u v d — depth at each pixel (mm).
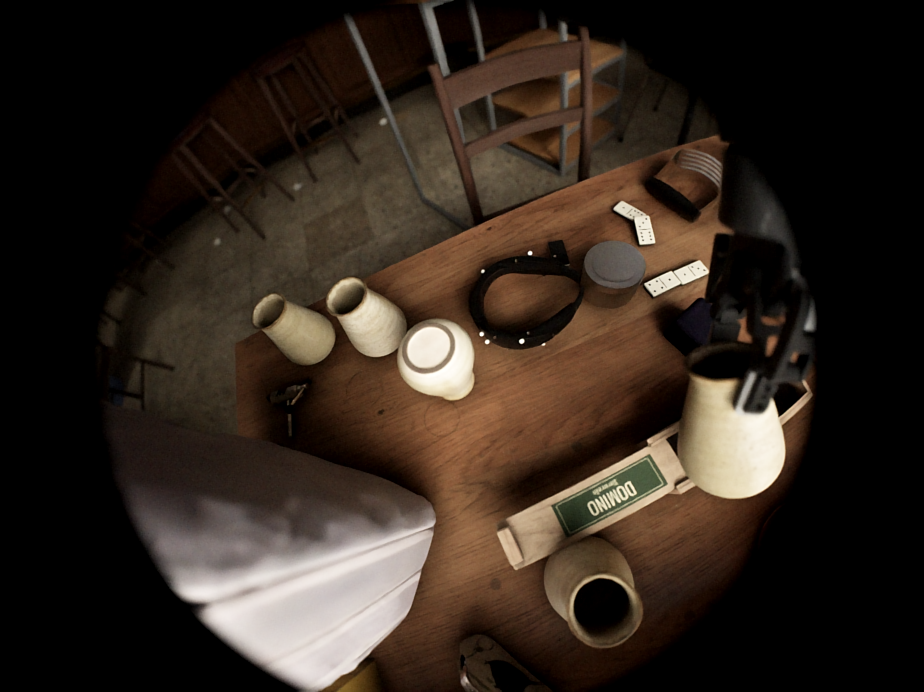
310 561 151
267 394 526
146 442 149
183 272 2050
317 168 2080
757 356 175
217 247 2039
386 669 335
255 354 566
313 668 159
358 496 250
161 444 157
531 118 735
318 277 1657
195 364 1662
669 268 440
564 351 433
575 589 234
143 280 2207
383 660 340
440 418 439
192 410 1543
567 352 431
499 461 400
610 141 1549
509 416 418
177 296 1960
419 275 541
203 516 113
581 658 298
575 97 1371
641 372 398
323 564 164
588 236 491
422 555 328
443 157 1790
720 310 230
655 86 1665
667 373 389
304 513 172
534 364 436
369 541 208
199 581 94
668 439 343
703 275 418
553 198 536
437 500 400
